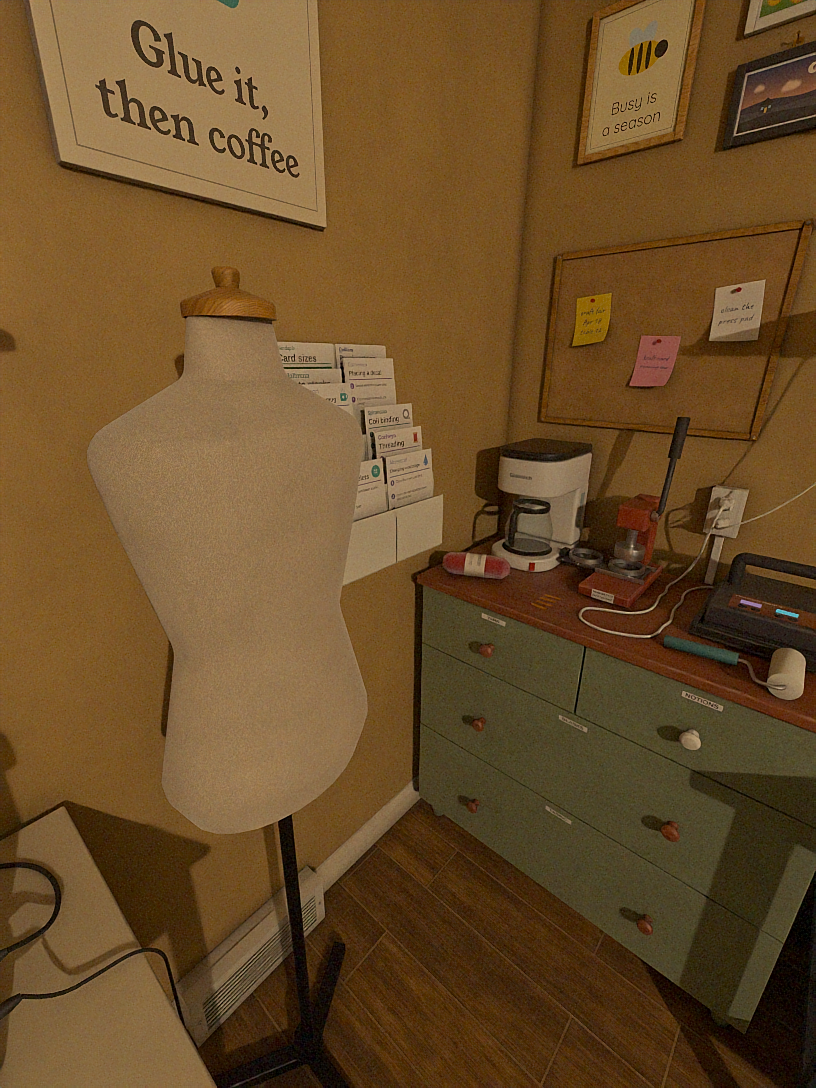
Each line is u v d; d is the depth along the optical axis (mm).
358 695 739
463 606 1205
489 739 1264
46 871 646
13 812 718
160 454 447
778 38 924
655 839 1016
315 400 572
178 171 665
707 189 1049
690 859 975
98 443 463
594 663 1005
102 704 778
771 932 904
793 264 982
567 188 1229
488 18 1051
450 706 1331
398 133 946
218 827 627
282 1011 1101
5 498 623
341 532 620
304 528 550
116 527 496
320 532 574
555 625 1032
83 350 648
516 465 1234
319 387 883
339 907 1311
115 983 536
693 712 895
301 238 845
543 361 1384
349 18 816
